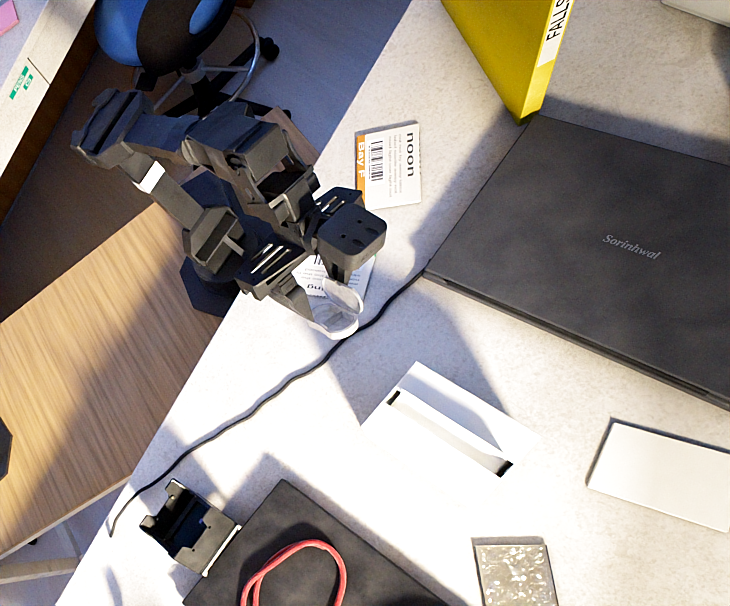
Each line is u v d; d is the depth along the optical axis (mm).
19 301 2368
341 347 895
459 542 780
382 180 906
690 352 684
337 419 879
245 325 973
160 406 1155
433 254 858
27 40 1481
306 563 837
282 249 617
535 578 730
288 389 921
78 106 2408
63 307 1308
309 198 568
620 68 791
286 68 2002
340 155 950
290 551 836
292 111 1963
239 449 940
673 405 704
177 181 2123
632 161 743
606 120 788
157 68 1596
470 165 857
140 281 1227
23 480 1275
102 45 1659
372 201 907
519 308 772
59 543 2082
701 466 679
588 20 819
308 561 836
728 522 660
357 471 854
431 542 795
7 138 1594
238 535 888
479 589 761
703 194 704
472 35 858
